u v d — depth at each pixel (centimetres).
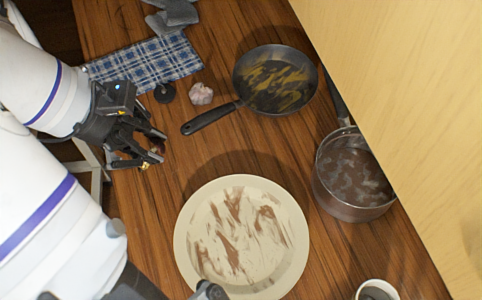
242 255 84.8
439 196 28.6
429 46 24.9
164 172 95.8
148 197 93.1
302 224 86.1
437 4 23.1
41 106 55.1
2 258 22.1
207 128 101.0
